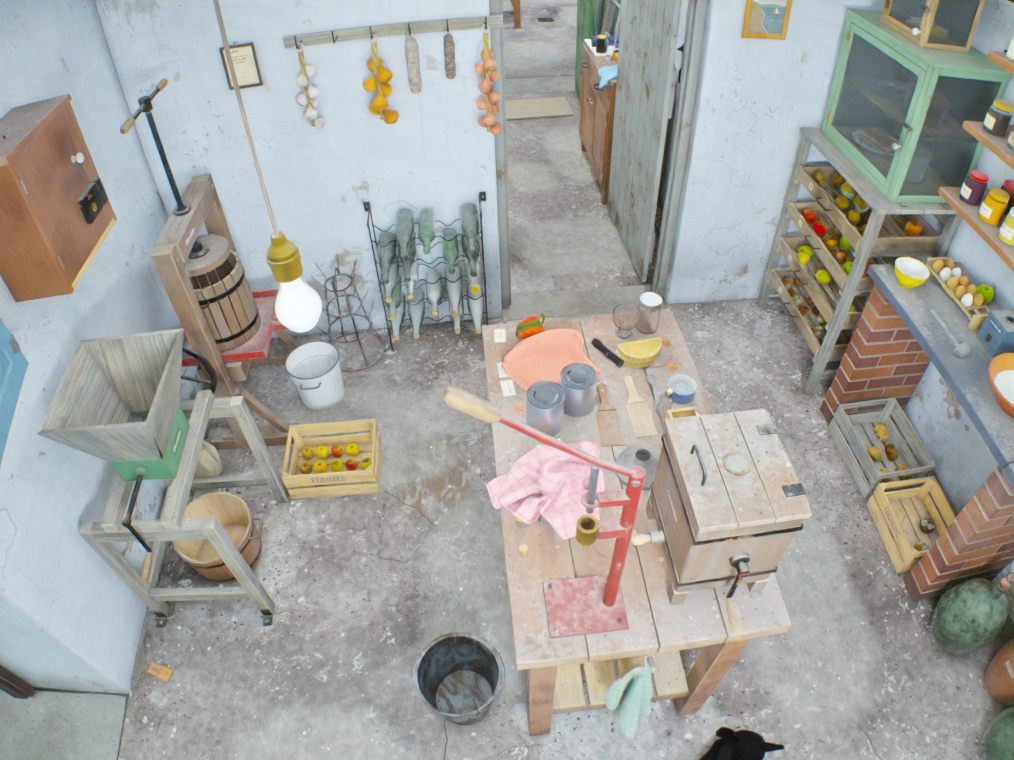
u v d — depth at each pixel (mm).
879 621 2213
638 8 2979
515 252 3888
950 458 2538
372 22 2334
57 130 1633
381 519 2630
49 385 1877
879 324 2437
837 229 2860
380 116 2540
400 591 2405
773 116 2744
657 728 2015
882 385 2717
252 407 2750
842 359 2716
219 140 2605
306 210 2903
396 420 2999
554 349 2008
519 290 3633
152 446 1794
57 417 1721
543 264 3796
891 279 2288
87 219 1803
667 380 1946
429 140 2723
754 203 3080
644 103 3134
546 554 1559
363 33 2347
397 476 2779
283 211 2893
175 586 2416
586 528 1228
